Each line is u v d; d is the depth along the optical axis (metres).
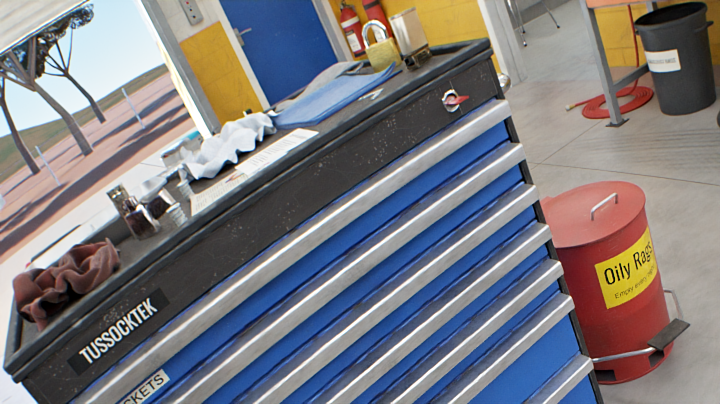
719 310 1.764
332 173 0.762
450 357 0.938
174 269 0.673
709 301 1.808
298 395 0.828
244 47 4.948
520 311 1.040
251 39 4.962
